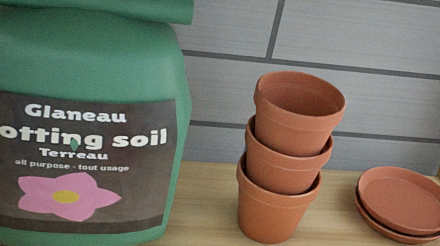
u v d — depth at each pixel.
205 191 1.039
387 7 1.051
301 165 0.864
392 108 1.163
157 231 0.878
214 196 1.033
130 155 0.774
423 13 1.066
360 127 1.177
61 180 0.777
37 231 0.818
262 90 0.900
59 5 0.733
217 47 1.049
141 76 0.741
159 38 0.762
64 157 0.759
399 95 1.149
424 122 1.190
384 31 1.075
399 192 1.090
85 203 0.802
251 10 1.022
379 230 1.020
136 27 0.754
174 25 1.018
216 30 1.033
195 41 1.038
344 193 1.101
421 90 1.150
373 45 1.086
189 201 1.012
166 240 0.932
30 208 0.797
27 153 0.751
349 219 1.045
